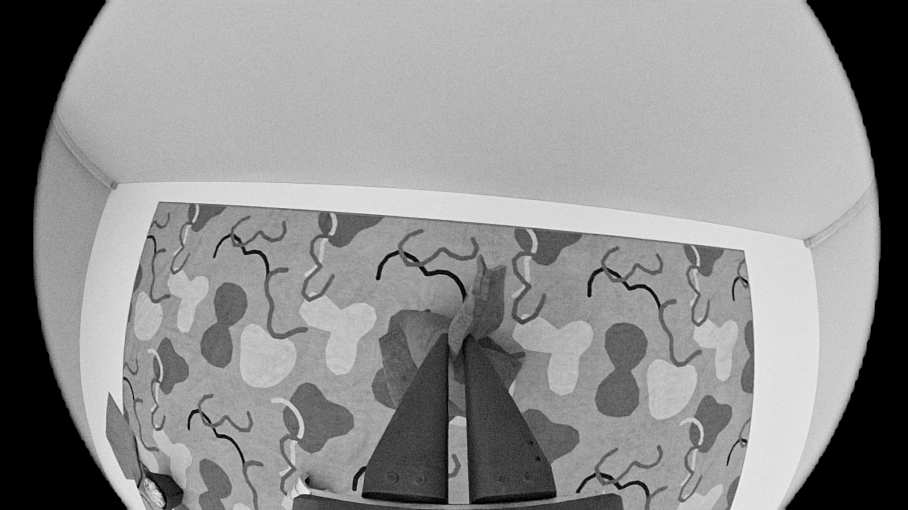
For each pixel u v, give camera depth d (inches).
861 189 9.20
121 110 12.01
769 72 7.71
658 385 16.17
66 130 10.92
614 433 15.26
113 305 17.00
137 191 21.08
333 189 20.77
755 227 19.62
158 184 21.26
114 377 14.68
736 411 14.98
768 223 18.61
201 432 14.42
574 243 19.48
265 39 9.96
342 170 19.15
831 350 13.48
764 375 15.72
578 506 3.17
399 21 9.64
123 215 20.16
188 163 18.62
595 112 12.80
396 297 18.20
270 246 19.21
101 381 14.16
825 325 15.52
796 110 8.54
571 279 18.65
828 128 7.93
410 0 8.82
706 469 13.64
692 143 13.20
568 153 15.77
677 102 11.14
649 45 9.03
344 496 3.57
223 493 12.91
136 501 9.40
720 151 13.14
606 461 14.64
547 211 20.30
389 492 3.49
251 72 11.54
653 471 14.12
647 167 15.74
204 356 16.36
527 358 17.00
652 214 20.37
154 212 20.22
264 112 14.14
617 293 18.32
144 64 9.40
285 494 13.56
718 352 16.68
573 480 14.32
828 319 15.20
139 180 21.04
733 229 20.08
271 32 9.68
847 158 8.37
